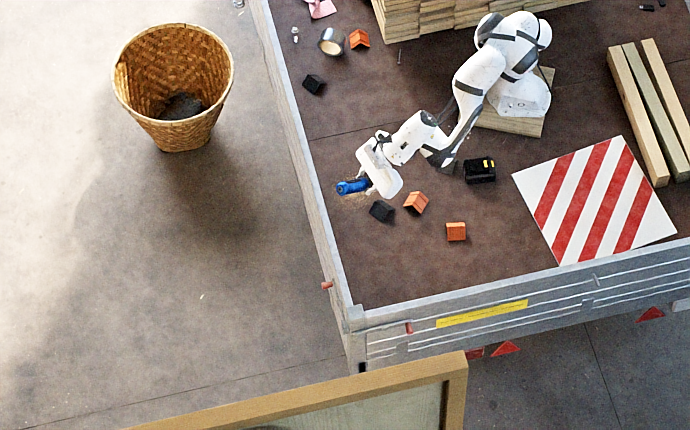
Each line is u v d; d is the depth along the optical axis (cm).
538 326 589.3
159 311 664.0
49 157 699.0
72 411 643.6
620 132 623.6
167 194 689.9
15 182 693.3
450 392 433.8
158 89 702.5
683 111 627.9
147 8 735.7
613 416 640.7
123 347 656.5
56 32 729.9
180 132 671.2
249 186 691.4
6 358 654.6
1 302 666.5
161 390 647.5
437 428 455.1
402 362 586.6
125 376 650.5
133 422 641.2
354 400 424.0
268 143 701.4
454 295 557.7
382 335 567.4
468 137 623.0
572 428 638.5
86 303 665.9
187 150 700.1
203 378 649.8
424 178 614.7
